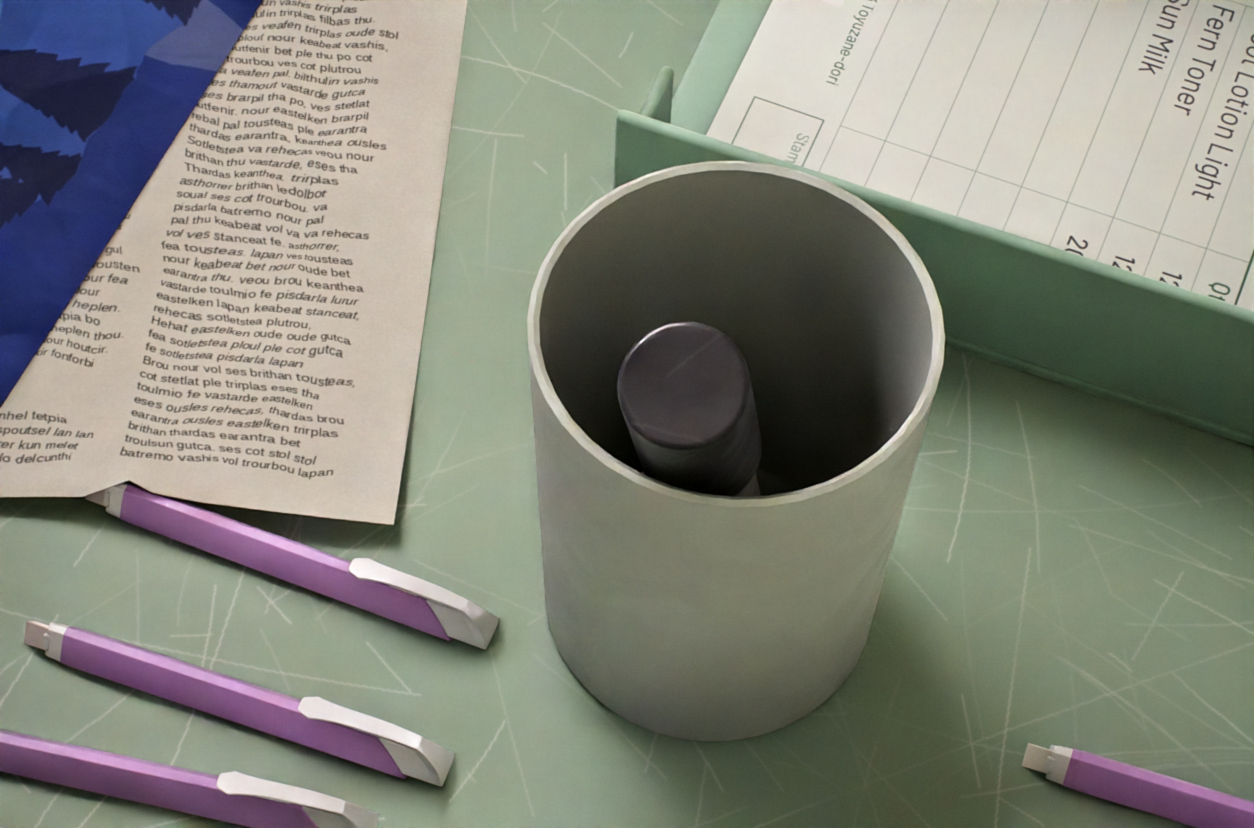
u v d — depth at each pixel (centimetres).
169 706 59.4
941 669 60.3
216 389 63.1
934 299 53.4
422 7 68.9
